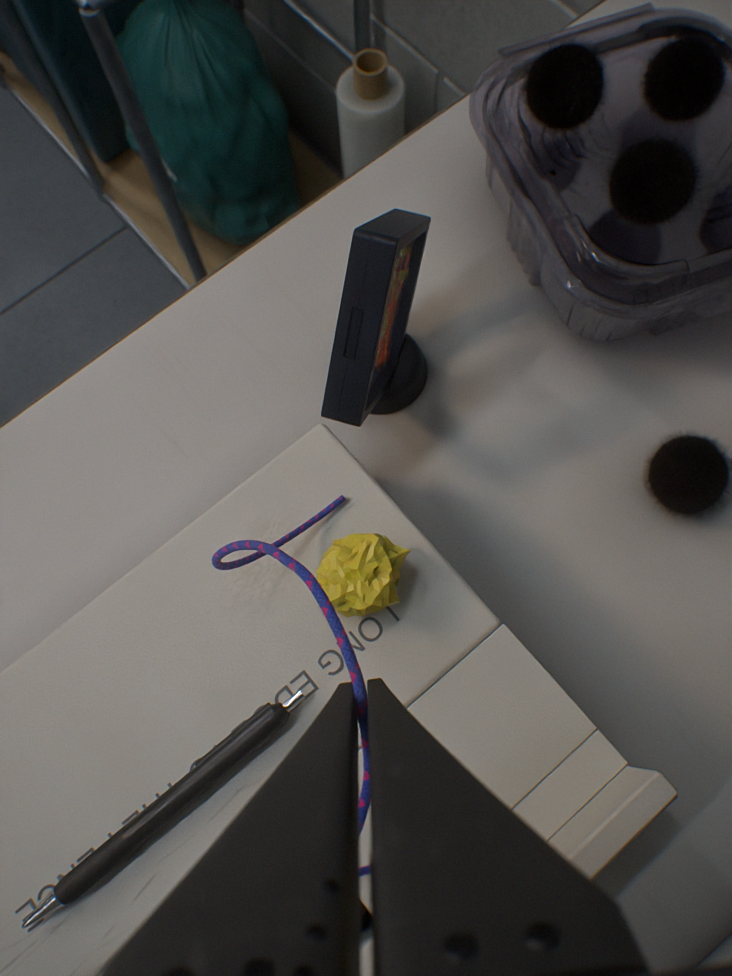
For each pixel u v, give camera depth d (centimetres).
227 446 43.2
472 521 41.3
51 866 29.9
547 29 86.4
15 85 163.1
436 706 31.2
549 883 10.6
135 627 32.7
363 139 111.6
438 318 45.2
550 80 37.1
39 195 159.2
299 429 43.3
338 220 47.5
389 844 12.1
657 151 34.9
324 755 15.6
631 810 26.5
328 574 30.4
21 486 42.9
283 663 32.0
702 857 35.8
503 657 31.7
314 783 14.5
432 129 49.4
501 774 30.3
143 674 32.1
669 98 38.3
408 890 10.9
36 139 163.9
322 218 47.6
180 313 45.9
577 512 41.2
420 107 118.0
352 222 47.4
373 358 34.4
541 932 9.6
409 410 43.4
